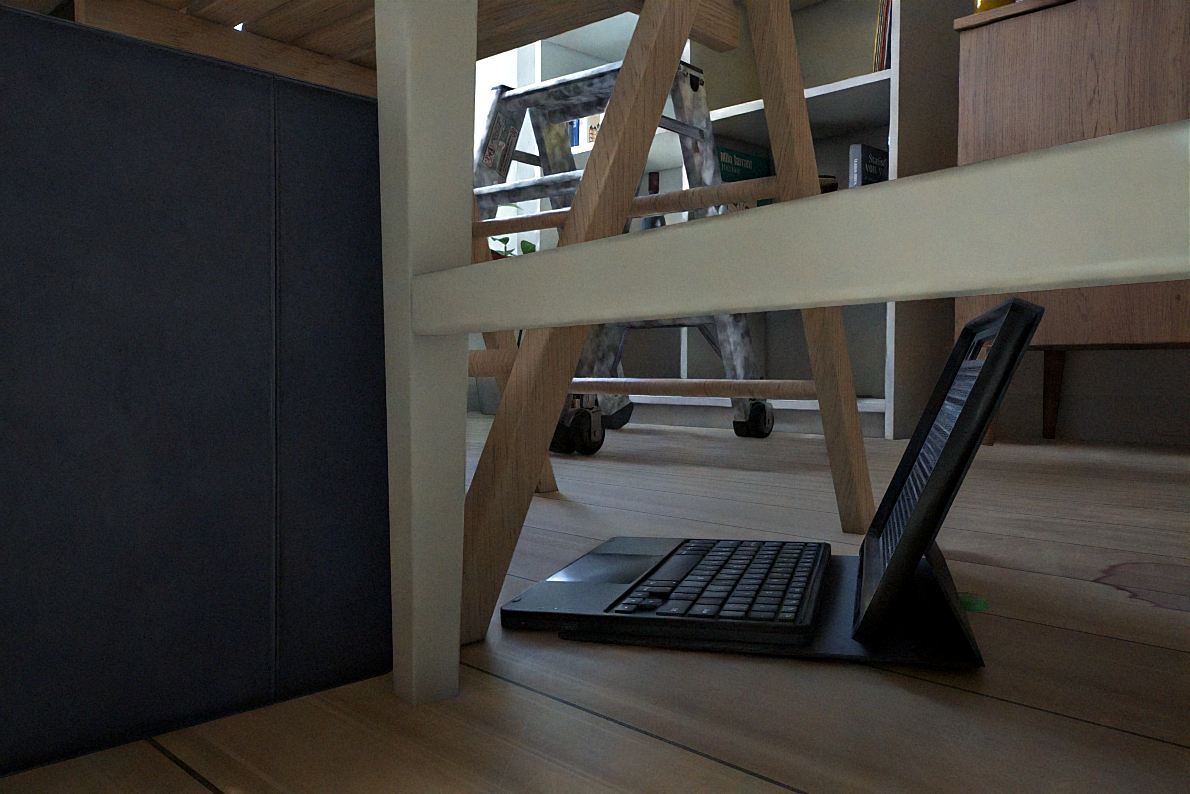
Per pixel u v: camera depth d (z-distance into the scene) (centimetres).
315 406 41.9
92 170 35.2
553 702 41.1
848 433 81.6
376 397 44.1
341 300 42.7
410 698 40.8
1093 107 170.2
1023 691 43.1
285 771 34.0
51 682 34.6
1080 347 188.6
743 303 23.3
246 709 40.0
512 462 51.7
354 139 43.0
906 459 70.1
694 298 24.7
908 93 206.1
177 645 37.8
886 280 19.8
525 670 45.5
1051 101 175.3
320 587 42.2
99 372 35.5
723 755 35.6
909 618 53.0
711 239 24.2
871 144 247.2
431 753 35.6
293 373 41.1
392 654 45.1
